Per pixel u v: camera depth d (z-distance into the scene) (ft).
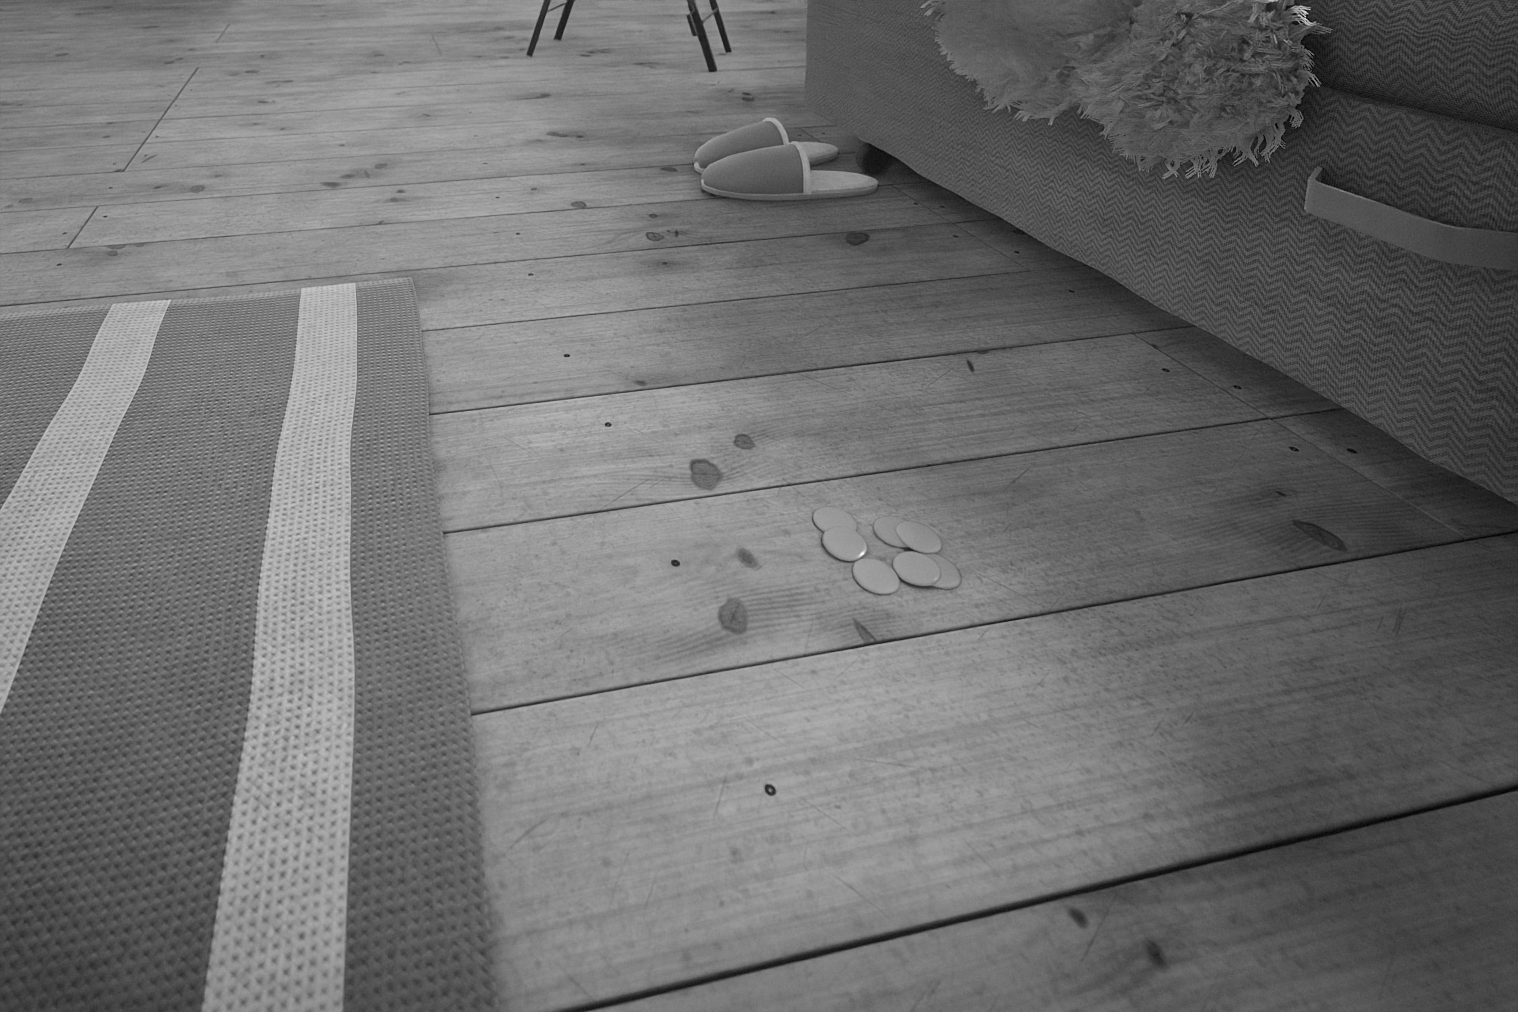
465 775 1.643
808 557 2.183
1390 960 1.383
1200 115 2.654
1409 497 2.371
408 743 1.704
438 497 2.397
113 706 1.795
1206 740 1.727
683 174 4.785
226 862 1.513
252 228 4.130
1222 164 2.735
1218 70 2.560
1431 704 1.796
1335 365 2.440
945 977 1.367
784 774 1.670
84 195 4.549
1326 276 2.454
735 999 1.342
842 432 2.651
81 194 4.563
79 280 3.635
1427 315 2.218
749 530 2.272
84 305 3.435
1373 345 2.341
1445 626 1.975
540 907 1.463
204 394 2.832
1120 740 1.728
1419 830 1.566
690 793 1.638
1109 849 1.541
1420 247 2.114
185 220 4.229
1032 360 3.016
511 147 5.238
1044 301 3.410
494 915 1.452
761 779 1.661
